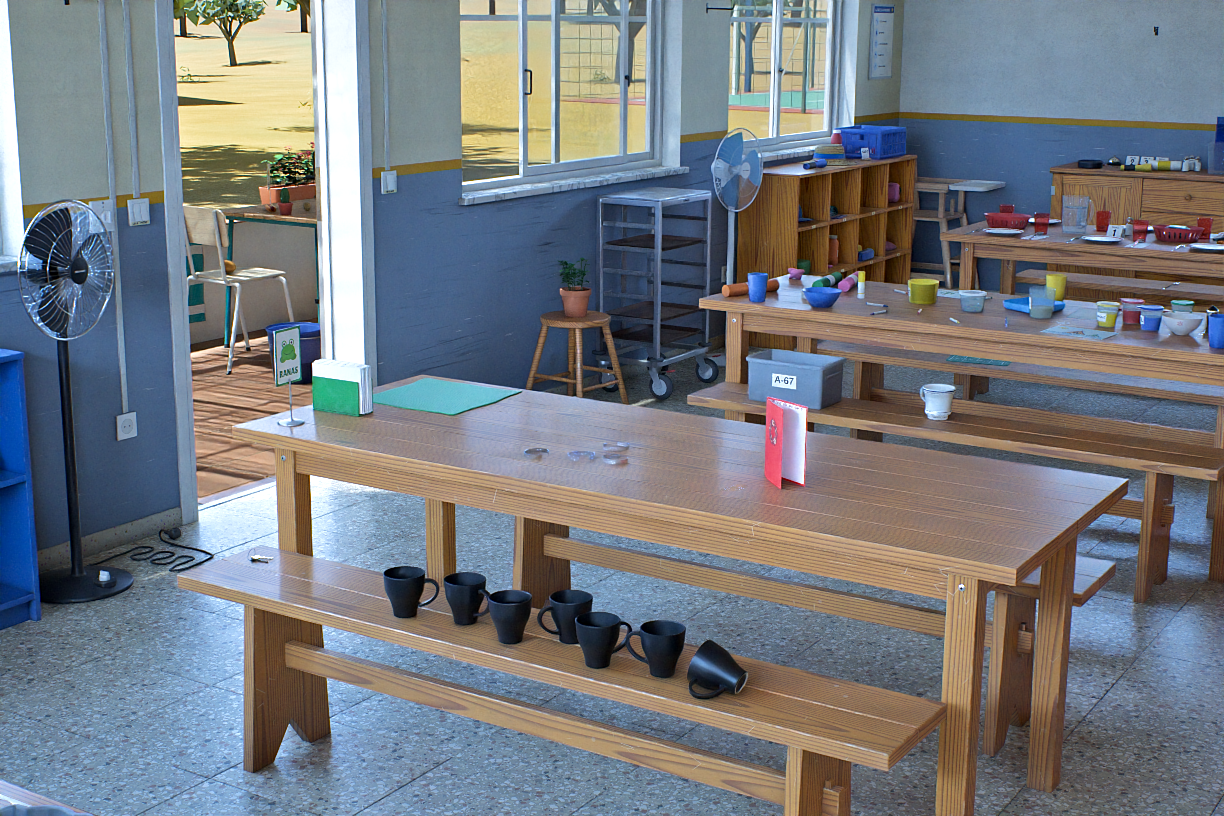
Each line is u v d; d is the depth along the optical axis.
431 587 3.868
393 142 6.542
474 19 7.162
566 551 4.782
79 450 5.413
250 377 8.222
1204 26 9.650
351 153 6.382
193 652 4.677
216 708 4.301
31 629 4.840
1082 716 4.298
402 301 6.713
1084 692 4.451
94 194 5.333
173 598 5.107
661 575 4.624
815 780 3.209
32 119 5.097
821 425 7.350
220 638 4.783
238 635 4.808
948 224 10.694
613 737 3.496
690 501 3.539
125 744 4.085
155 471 5.704
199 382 8.104
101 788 3.852
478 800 3.809
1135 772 3.980
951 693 3.297
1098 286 8.446
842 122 10.194
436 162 6.785
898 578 3.323
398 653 4.682
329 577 3.930
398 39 6.489
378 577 3.933
